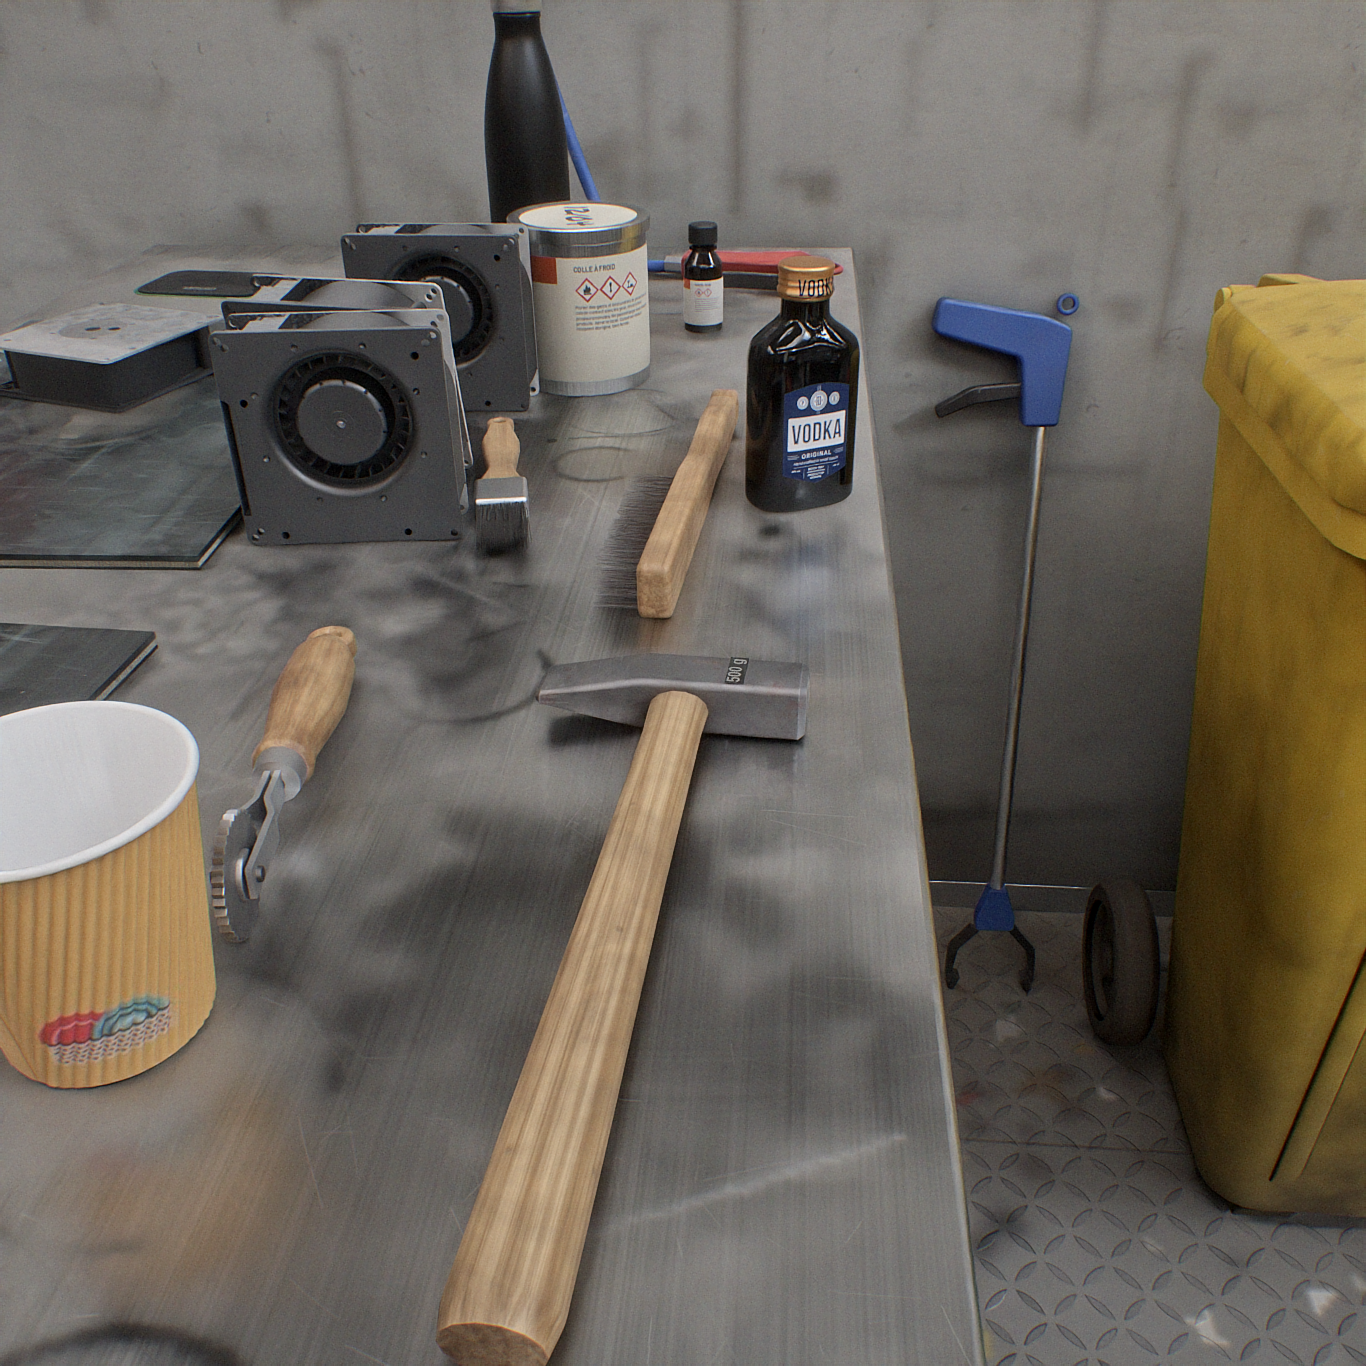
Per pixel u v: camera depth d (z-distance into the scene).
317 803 0.528
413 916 0.468
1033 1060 1.577
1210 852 1.317
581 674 0.571
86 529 0.741
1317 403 0.968
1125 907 1.515
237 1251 0.353
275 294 0.743
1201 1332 1.277
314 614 0.668
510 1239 0.328
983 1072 1.562
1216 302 1.302
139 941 0.380
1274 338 1.080
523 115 1.070
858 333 1.080
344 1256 0.351
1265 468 1.115
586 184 1.219
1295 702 1.059
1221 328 1.175
